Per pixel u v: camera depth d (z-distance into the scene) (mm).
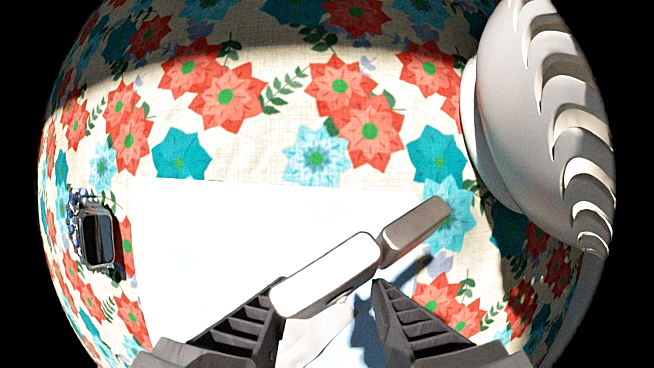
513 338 256
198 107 227
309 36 236
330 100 237
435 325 73
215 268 224
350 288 91
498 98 148
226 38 229
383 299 95
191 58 226
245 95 231
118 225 219
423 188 243
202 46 227
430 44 245
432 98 245
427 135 244
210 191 224
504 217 251
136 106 221
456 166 246
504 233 251
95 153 216
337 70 238
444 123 245
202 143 228
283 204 229
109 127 218
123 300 217
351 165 238
